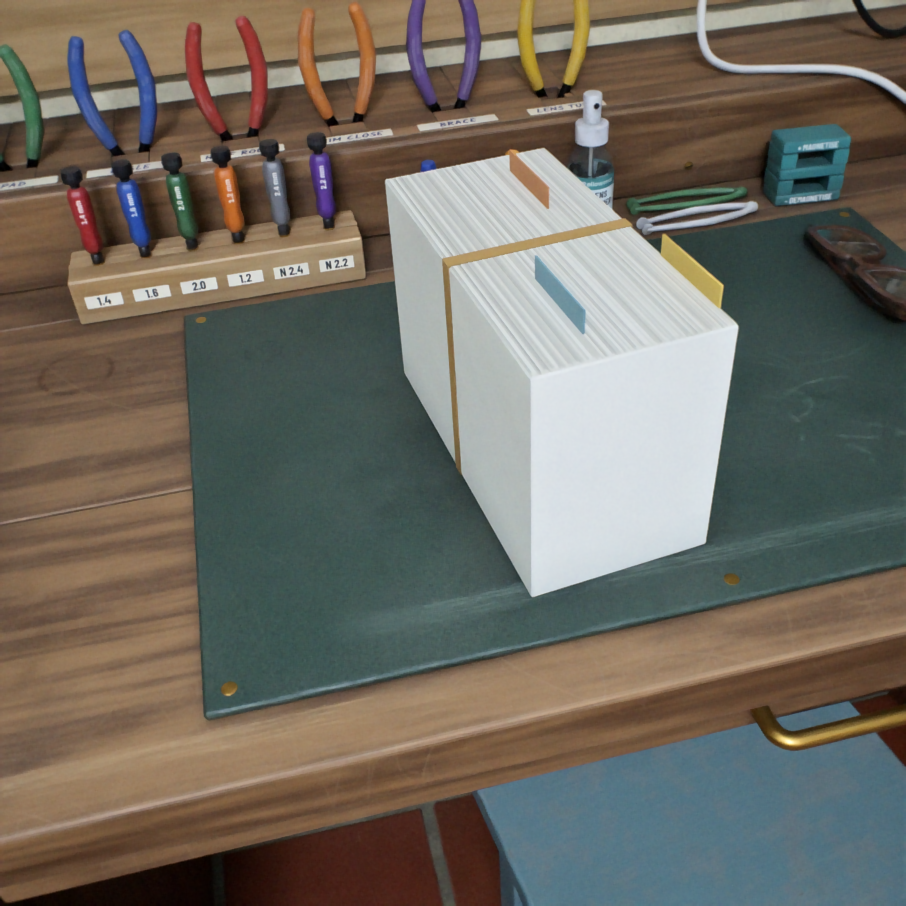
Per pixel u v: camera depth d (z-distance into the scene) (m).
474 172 0.543
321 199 0.698
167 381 0.640
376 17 0.805
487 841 1.245
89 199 0.665
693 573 0.485
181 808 0.414
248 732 0.434
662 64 0.827
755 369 0.610
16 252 0.716
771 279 0.688
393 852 1.240
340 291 0.705
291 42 0.802
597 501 0.451
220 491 0.548
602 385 0.410
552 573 0.471
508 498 0.470
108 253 0.704
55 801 0.413
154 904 0.897
